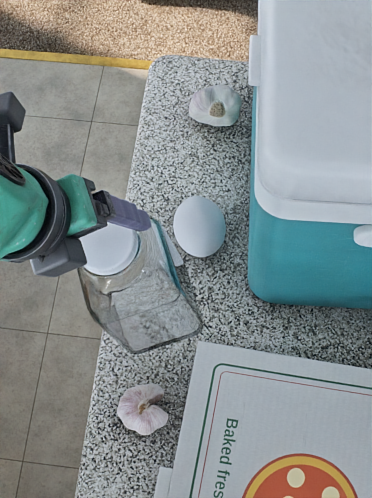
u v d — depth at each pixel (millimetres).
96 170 2321
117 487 1002
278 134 889
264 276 1067
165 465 1016
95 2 2626
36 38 2549
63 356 2063
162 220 1178
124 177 2312
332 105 909
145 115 1262
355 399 1014
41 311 2119
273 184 903
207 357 1036
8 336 2085
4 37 2549
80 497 995
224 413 1003
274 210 935
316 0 983
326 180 882
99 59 2505
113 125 2393
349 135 890
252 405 1008
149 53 2527
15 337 2084
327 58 940
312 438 990
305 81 923
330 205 915
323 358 1086
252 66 984
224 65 1311
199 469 970
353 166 874
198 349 1041
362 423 1000
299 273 1046
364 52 946
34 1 2621
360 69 934
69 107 2421
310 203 913
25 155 2340
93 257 798
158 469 1014
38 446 1956
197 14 2611
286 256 1012
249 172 1218
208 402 1008
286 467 973
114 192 2288
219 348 1042
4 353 2063
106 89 2454
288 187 896
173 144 1238
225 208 1189
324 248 992
